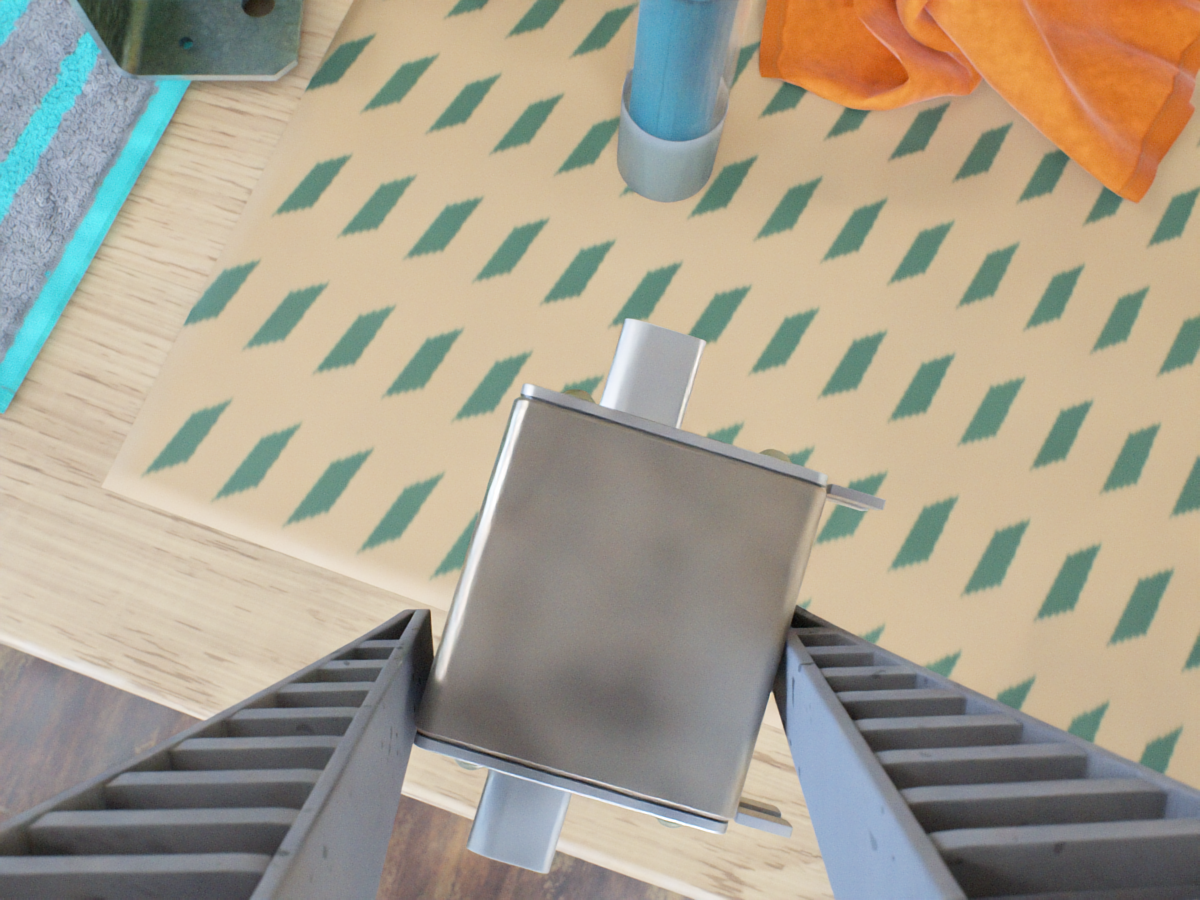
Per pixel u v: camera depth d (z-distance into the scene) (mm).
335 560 284
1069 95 317
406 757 132
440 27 337
